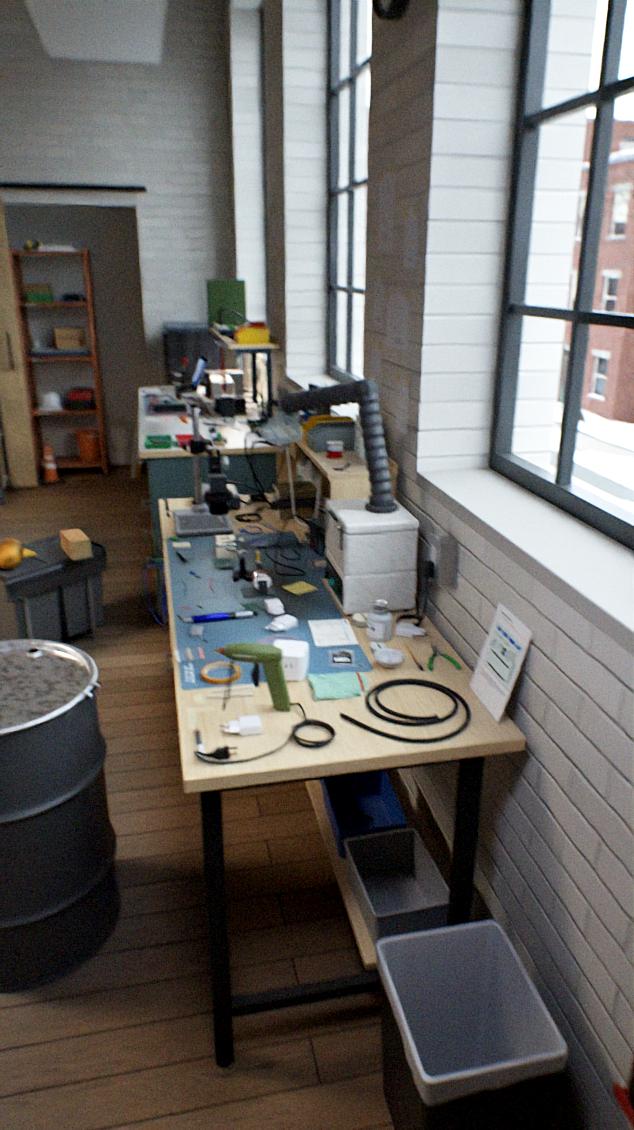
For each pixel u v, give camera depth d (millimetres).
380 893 2010
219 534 2774
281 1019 1886
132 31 3903
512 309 2043
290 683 1784
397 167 2180
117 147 5736
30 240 6170
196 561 2513
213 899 1604
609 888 1360
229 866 2367
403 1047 1468
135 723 3104
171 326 5657
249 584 2334
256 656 1625
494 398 2166
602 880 1381
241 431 3995
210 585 2325
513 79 1905
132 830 2515
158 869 2353
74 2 3477
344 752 1532
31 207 6316
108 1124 1654
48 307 6590
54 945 1958
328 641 1980
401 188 2160
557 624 1474
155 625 3951
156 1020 1882
